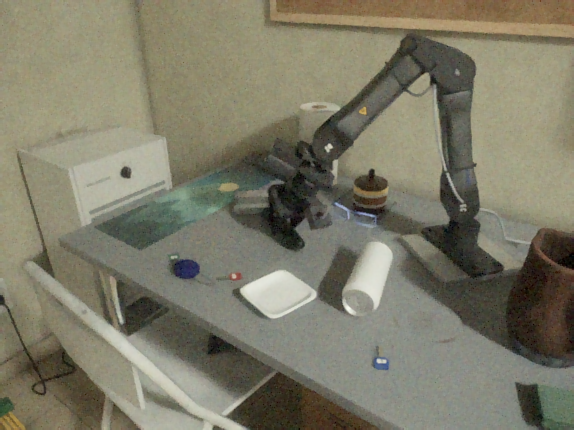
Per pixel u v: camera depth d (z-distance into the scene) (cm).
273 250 100.3
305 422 136.6
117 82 166.9
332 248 100.8
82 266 144.2
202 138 169.5
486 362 70.7
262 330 77.6
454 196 88.1
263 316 80.8
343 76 125.3
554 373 68.6
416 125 118.0
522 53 97.8
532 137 102.7
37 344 167.6
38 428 144.7
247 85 147.0
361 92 82.9
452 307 82.5
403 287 87.9
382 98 80.7
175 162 184.7
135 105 175.6
